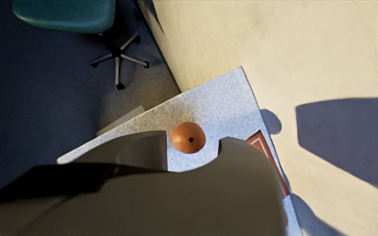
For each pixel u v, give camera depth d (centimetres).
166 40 62.2
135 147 6.7
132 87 101.7
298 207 23.5
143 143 7.5
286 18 11.4
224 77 20.9
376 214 11.0
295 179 21.0
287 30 11.9
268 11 12.6
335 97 10.7
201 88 20.5
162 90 105.2
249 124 22.0
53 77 92.3
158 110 19.8
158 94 105.0
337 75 9.8
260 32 14.8
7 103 88.1
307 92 13.0
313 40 10.3
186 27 33.8
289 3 10.5
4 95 87.4
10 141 89.8
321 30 9.4
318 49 10.3
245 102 21.7
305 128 15.1
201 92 20.5
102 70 97.6
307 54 11.3
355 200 12.5
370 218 11.7
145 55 101.7
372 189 10.6
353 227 13.9
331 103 11.2
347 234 15.1
